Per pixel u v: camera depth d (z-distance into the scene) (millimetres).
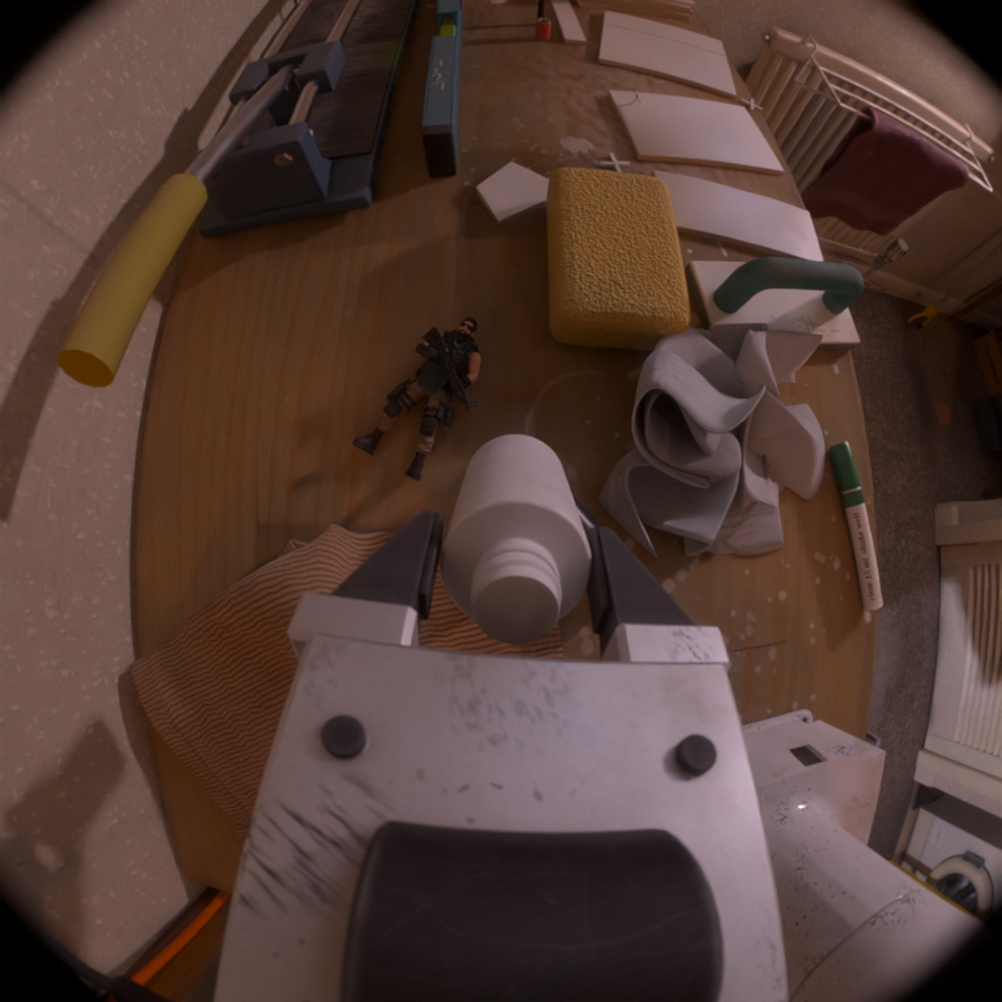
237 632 233
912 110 430
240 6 250
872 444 1107
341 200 286
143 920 176
